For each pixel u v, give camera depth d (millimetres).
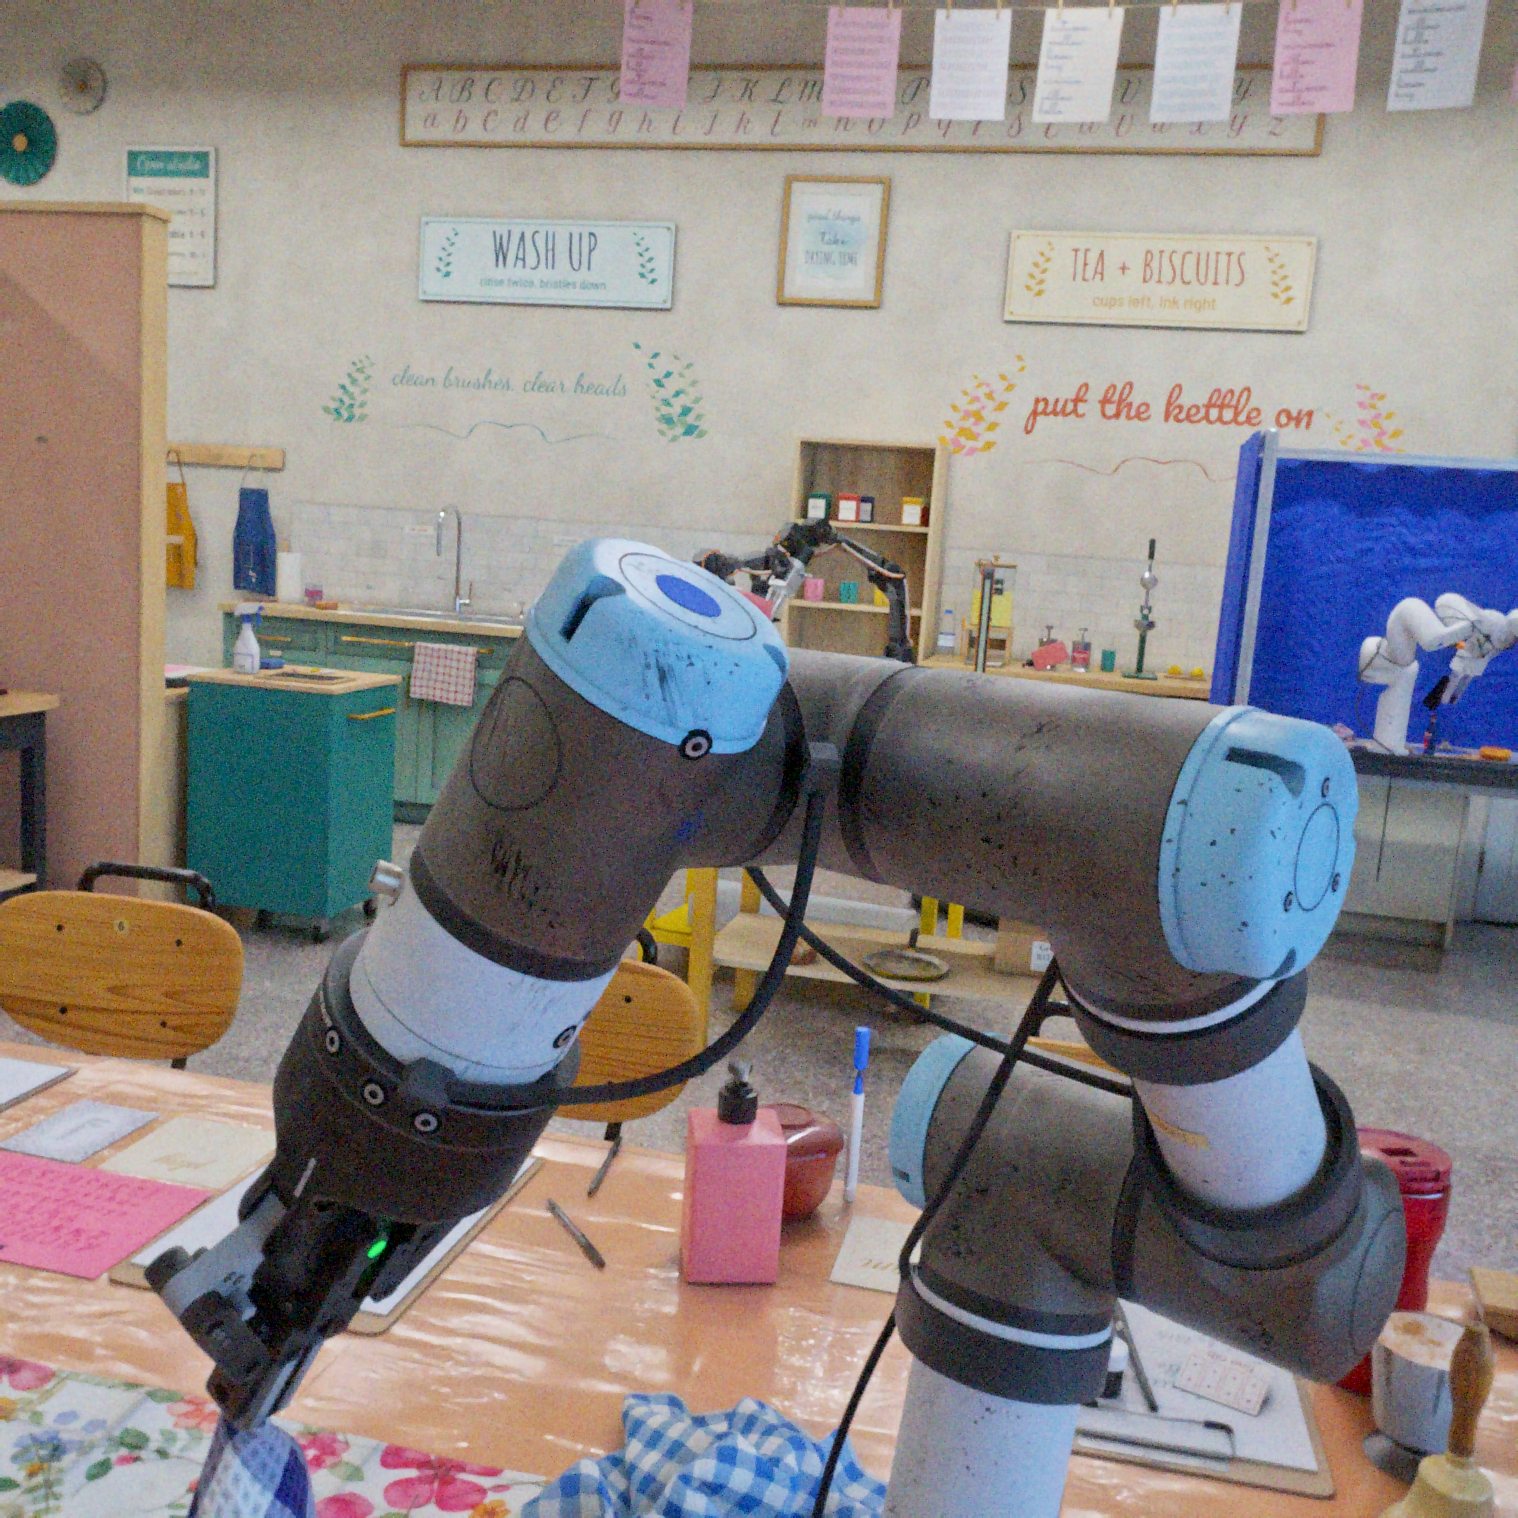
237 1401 452
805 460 6211
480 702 6317
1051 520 6203
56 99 7002
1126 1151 502
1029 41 5971
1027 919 373
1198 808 326
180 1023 2016
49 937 2047
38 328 4380
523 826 348
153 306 4324
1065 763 349
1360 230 5784
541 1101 370
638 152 6397
